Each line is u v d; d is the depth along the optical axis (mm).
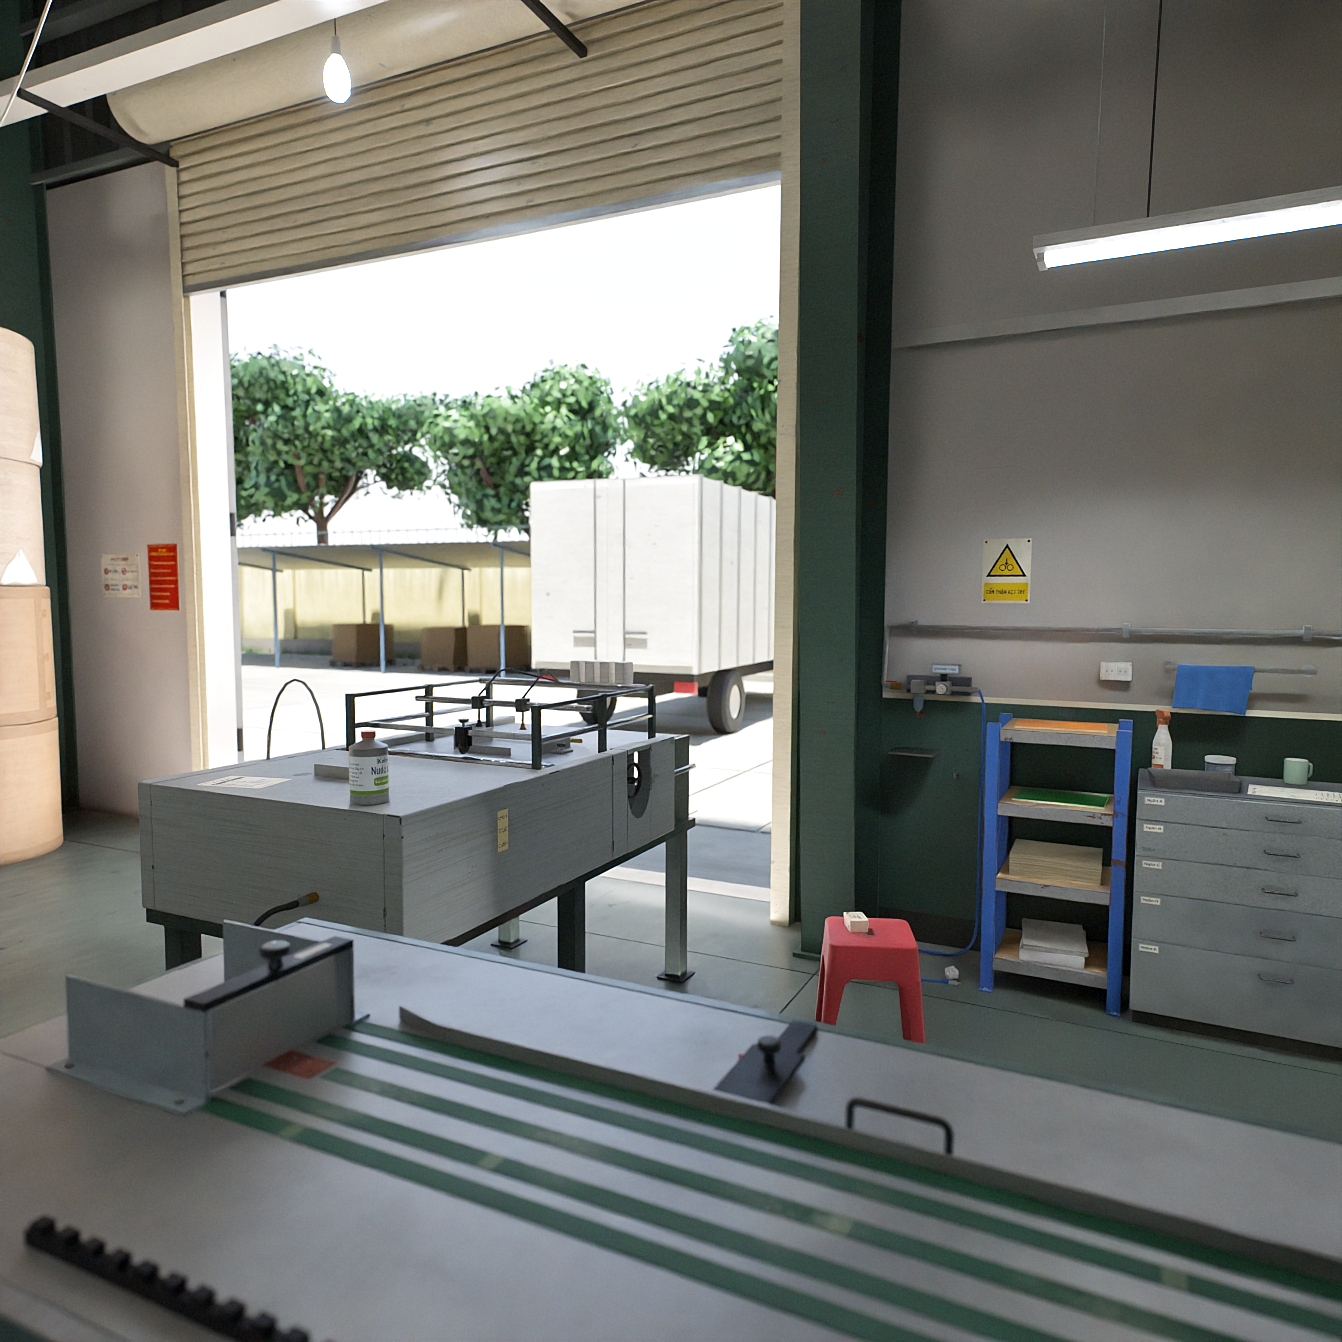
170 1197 1101
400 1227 1046
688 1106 1288
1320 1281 980
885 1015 3696
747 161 4522
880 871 4545
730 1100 1267
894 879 4518
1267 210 2742
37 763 5878
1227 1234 1022
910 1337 896
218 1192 1109
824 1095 1321
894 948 3145
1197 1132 1244
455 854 2604
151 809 2825
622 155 4806
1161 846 3533
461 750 3308
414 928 2468
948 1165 1146
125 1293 954
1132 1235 1042
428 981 1703
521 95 5034
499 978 1716
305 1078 1364
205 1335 900
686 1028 1521
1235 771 3877
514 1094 1318
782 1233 1038
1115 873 3700
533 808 2930
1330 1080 3251
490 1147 1195
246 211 5920
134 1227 1051
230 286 6026
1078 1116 1276
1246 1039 3506
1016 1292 956
